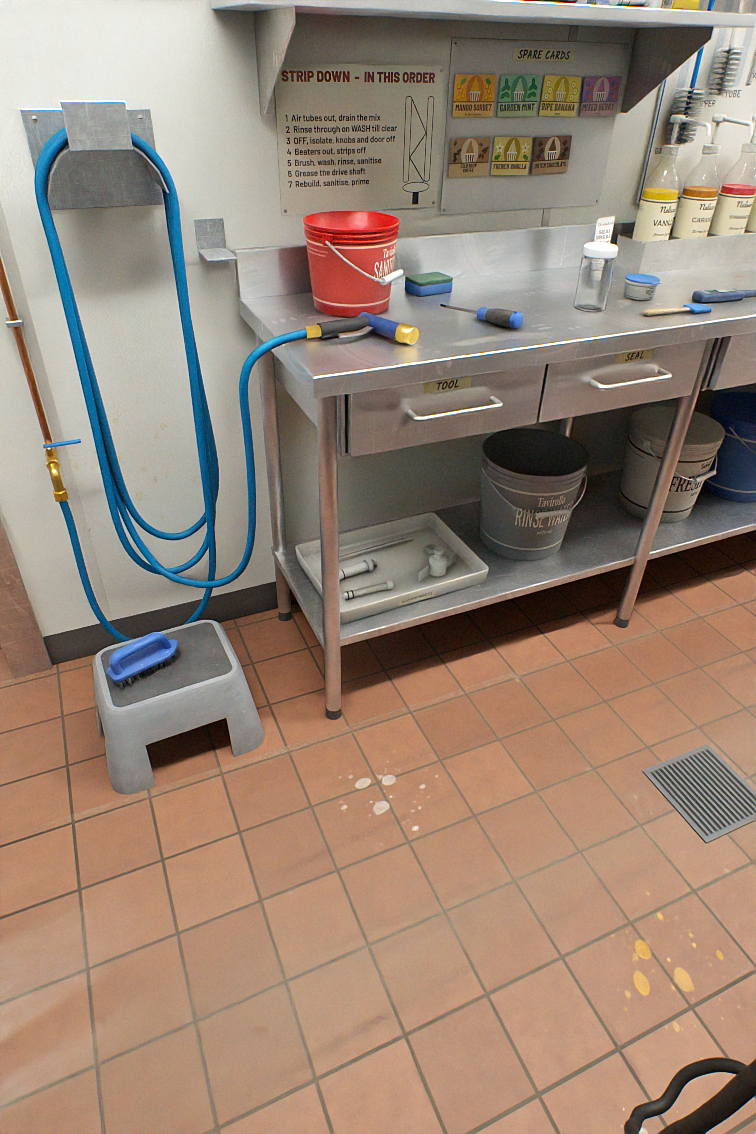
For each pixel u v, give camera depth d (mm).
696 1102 1117
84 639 1864
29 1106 1094
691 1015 1218
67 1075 1128
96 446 1467
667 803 1563
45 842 1455
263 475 1815
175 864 1422
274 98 1363
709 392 2329
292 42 1325
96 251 1383
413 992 1238
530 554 1865
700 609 2116
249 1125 1081
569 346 1356
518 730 1723
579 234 1776
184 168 1366
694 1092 1128
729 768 1639
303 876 1408
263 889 1384
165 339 1529
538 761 1649
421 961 1281
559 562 1879
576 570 1851
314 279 1428
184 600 1931
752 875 1430
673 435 1687
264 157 1412
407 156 1520
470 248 1677
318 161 1454
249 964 1270
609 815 1536
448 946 1303
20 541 1648
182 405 1625
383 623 1664
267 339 1388
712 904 1379
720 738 1716
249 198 1442
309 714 1750
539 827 1508
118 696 1492
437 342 1328
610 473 2286
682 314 1506
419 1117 1093
